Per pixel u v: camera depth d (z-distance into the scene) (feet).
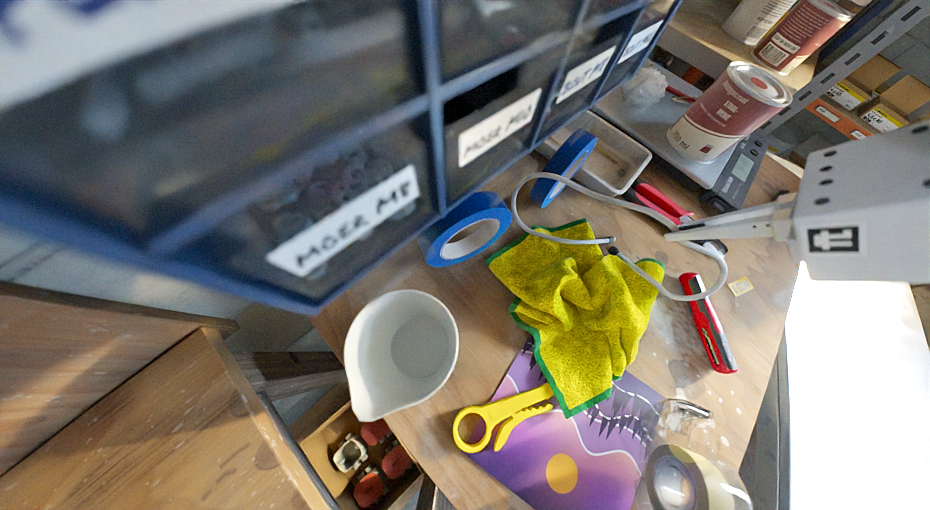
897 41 2.347
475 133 0.403
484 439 0.782
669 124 1.420
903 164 0.354
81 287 0.557
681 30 1.693
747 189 1.313
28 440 0.626
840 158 0.459
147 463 0.680
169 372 0.785
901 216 0.320
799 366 1.328
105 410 0.717
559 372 0.883
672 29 1.705
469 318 0.971
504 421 0.834
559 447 0.817
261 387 1.022
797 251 0.454
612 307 0.831
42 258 0.467
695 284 1.044
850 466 1.126
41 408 0.605
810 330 1.433
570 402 0.837
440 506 1.419
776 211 0.533
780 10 1.549
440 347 0.907
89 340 0.603
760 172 1.556
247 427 0.753
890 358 1.412
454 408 0.840
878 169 0.380
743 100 0.995
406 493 2.227
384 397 0.610
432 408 0.833
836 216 0.379
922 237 0.313
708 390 0.947
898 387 1.334
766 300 1.149
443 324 0.869
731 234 0.621
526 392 0.851
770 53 1.563
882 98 2.257
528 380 0.895
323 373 1.506
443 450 0.787
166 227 0.180
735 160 1.406
